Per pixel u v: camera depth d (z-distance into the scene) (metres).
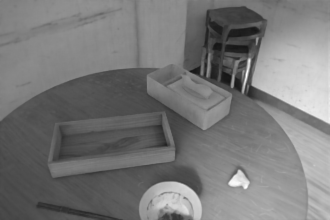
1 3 1.234
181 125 0.843
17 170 0.702
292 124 1.982
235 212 0.616
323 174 1.632
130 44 1.829
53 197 0.641
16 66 1.404
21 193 0.649
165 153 0.701
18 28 1.328
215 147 0.771
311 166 1.679
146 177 0.689
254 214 0.612
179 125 0.843
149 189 0.604
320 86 1.811
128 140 0.774
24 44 1.381
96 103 0.926
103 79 1.044
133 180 0.681
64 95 0.960
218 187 0.667
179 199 0.617
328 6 1.592
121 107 0.910
